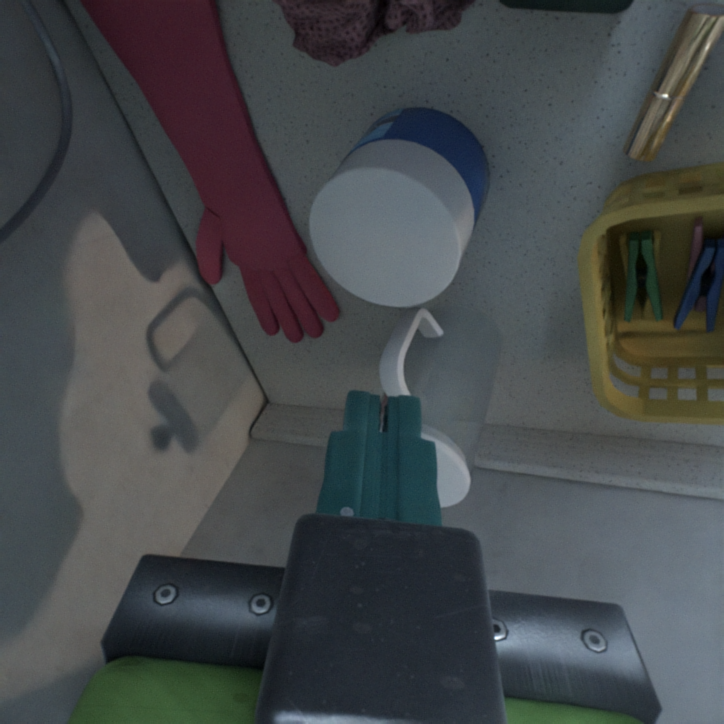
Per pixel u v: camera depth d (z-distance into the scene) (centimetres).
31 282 44.0
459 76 38.3
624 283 43.7
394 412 17.8
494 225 44.6
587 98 36.5
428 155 35.9
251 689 9.4
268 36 41.1
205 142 47.3
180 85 44.7
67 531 47.8
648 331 45.8
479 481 56.8
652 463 51.6
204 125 46.2
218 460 64.6
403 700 7.3
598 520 50.6
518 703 9.6
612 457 53.1
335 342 60.1
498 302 49.3
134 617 10.4
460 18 35.1
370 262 39.1
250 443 69.5
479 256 46.9
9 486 43.2
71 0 44.8
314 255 53.1
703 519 48.3
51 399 45.9
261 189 48.7
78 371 48.0
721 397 47.9
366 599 8.5
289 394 69.3
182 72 43.9
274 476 64.5
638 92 35.3
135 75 45.8
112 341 51.0
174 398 58.0
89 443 49.3
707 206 32.1
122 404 52.3
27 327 43.9
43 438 45.5
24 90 43.0
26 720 45.9
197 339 60.6
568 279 45.5
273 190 48.5
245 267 55.4
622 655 10.4
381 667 7.7
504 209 43.4
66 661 48.4
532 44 35.6
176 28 41.6
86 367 48.7
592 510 51.5
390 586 8.7
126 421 52.8
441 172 35.6
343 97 42.1
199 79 43.7
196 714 9.0
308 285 54.0
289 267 53.5
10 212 42.4
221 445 65.0
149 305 54.6
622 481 51.5
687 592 44.5
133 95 48.5
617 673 10.1
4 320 42.3
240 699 9.3
